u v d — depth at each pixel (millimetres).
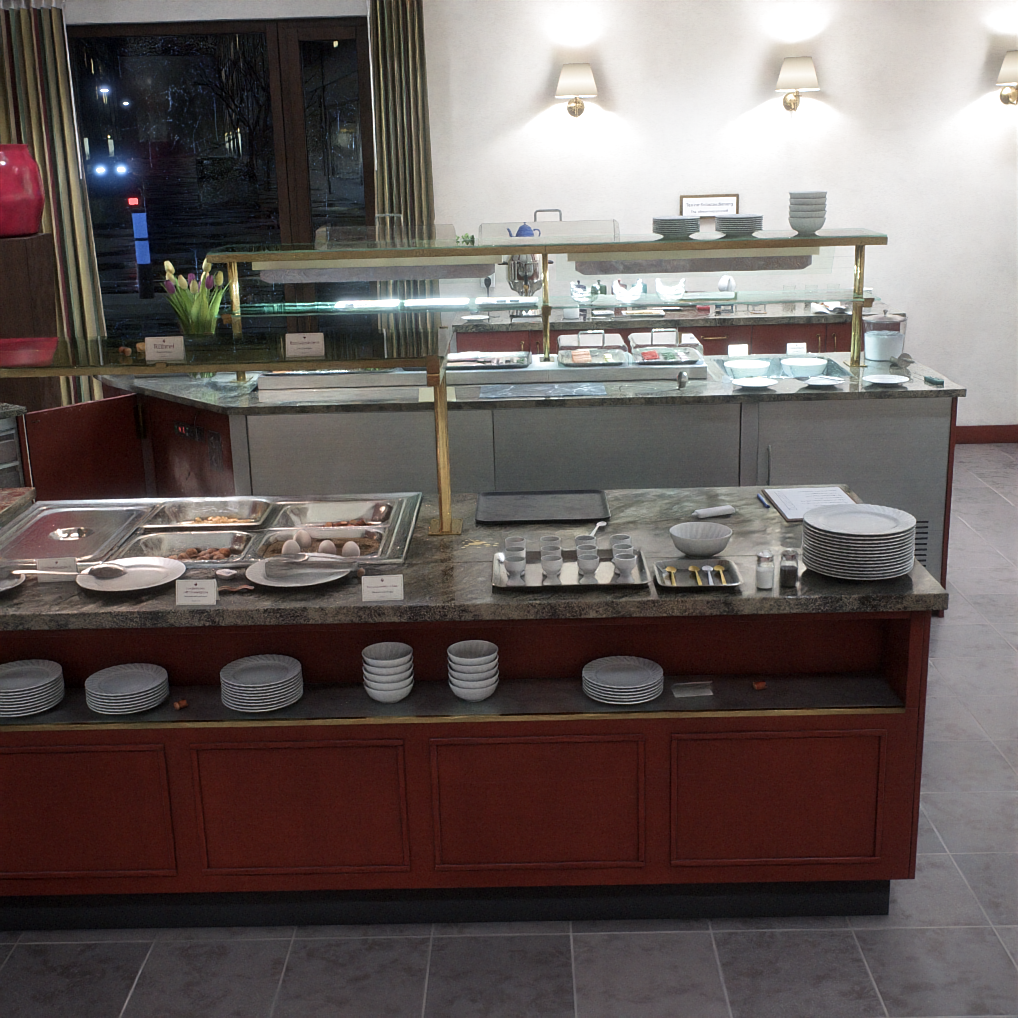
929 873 3396
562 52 7374
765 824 3115
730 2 7295
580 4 7306
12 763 3095
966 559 5832
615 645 3226
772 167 7526
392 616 2934
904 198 7563
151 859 3158
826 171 7528
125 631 3004
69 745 3081
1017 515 6462
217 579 3136
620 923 3219
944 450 4983
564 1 7303
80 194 7476
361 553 3341
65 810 3126
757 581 2965
